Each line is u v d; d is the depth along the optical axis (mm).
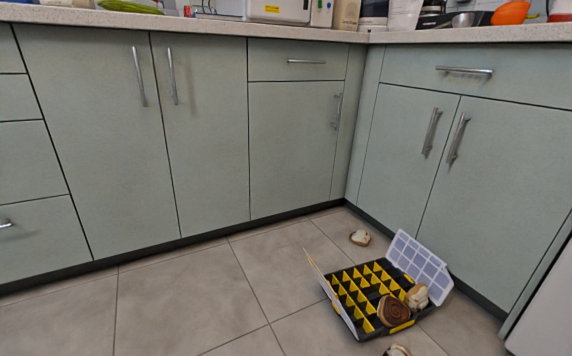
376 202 1256
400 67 1023
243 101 993
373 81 1152
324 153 1280
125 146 872
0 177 756
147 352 785
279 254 1183
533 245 743
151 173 945
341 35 1026
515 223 773
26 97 714
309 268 1113
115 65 774
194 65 869
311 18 1062
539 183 709
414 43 972
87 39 724
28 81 703
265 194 1216
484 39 732
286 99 1072
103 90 785
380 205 1236
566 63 628
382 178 1198
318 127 1202
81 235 920
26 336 816
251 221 1331
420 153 1008
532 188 724
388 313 832
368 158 1255
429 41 868
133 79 808
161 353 784
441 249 997
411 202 1081
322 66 1087
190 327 860
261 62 966
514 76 719
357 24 1323
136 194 950
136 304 930
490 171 808
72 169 829
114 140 850
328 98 1163
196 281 1031
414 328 883
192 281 1030
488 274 862
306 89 1095
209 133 983
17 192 788
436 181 969
